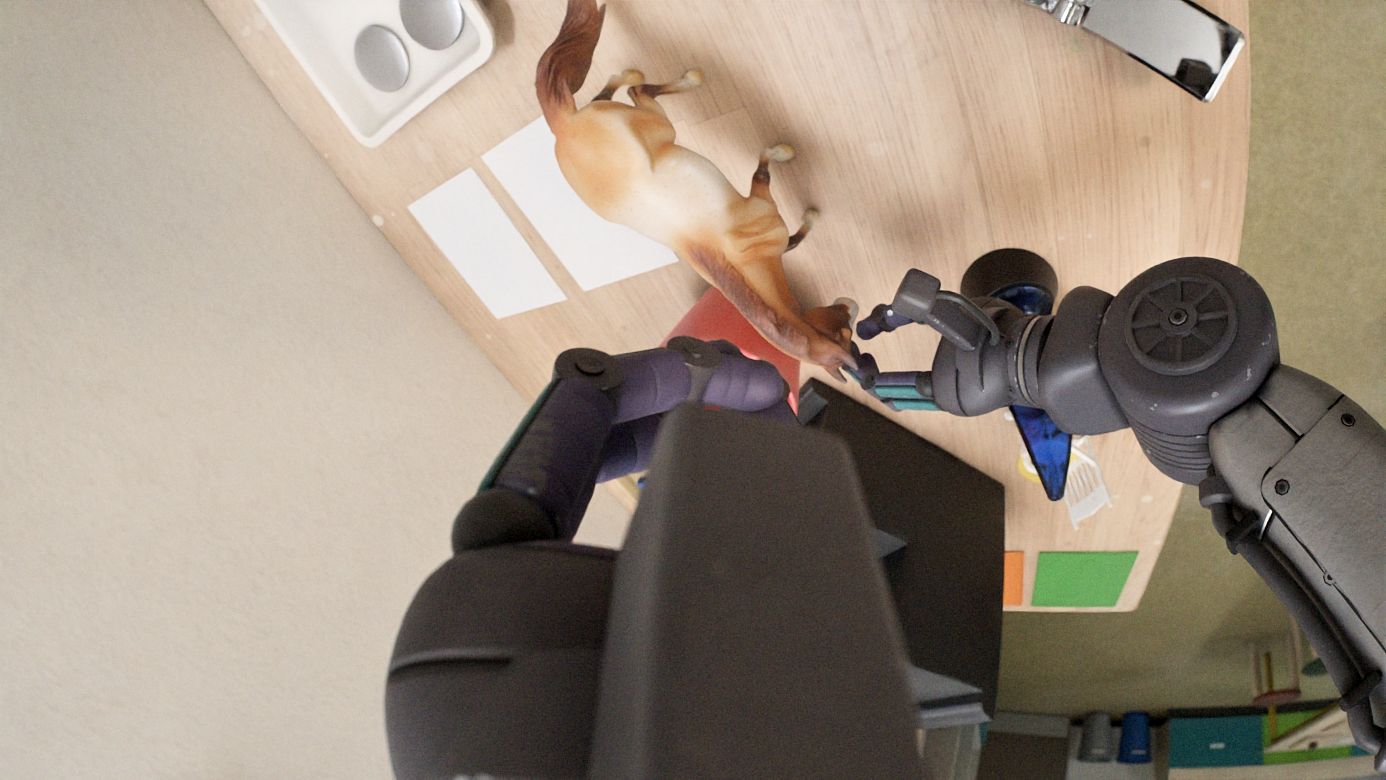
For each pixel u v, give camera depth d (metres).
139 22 0.281
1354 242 0.732
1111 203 0.271
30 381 0.244
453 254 0.503
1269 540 0.100
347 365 0.485
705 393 0.104
